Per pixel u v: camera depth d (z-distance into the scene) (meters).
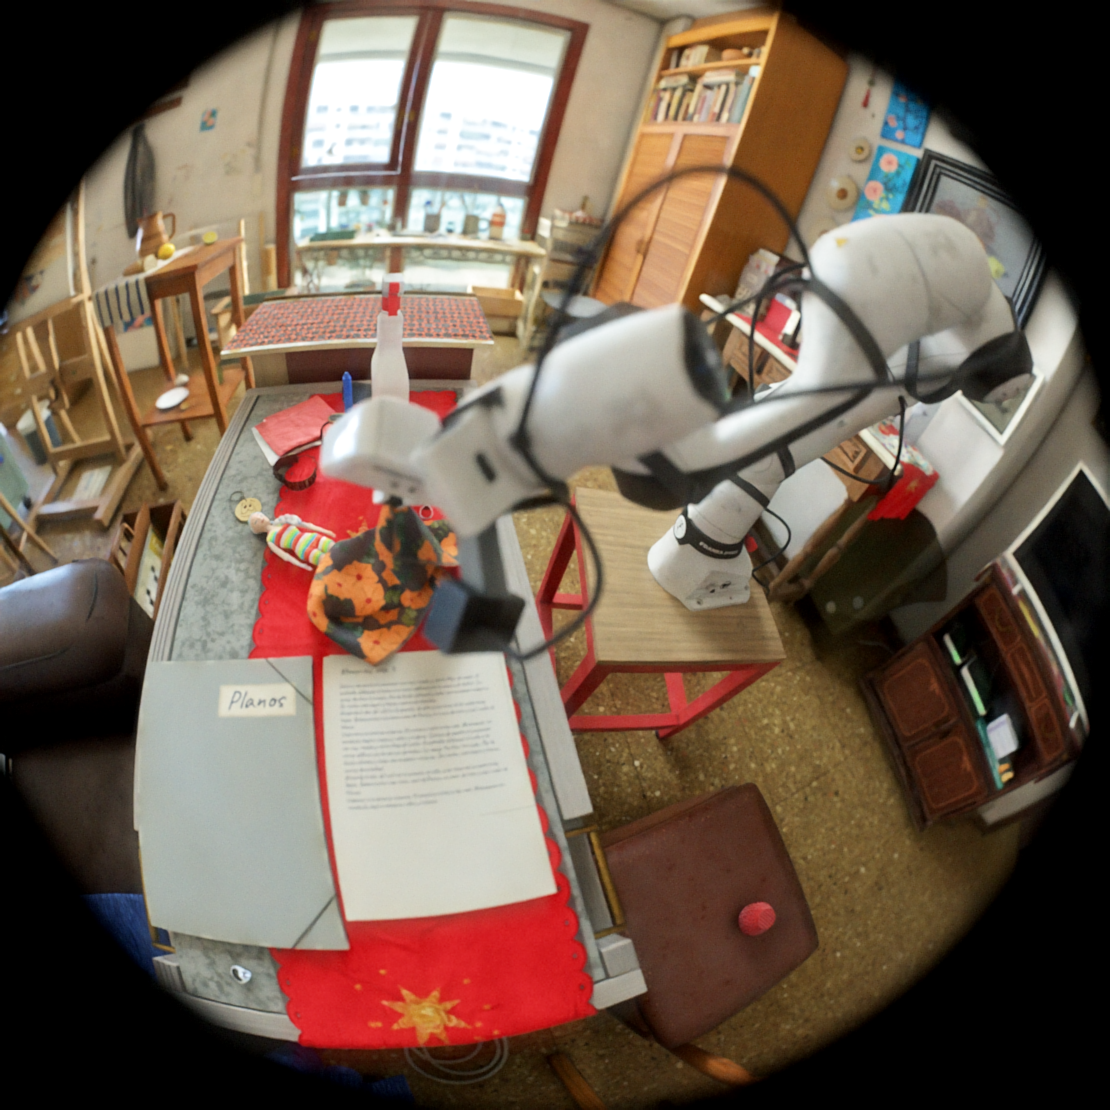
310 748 0.365
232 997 0.148
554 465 0.272
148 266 0.665
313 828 0.311
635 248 1.678
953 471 0.849
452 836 0.347
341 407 0.761
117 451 1.107
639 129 1.439
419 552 0.439
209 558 0.483
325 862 0.291
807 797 0.976
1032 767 0.490
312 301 0.916
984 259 0.137
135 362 1.668
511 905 0.311
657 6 0.812
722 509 0.596
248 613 0.451
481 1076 0.362
